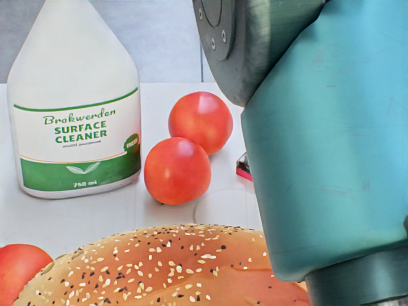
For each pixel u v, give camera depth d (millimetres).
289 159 386
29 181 886
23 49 824
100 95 835
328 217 374
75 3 792
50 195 894
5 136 959
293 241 386
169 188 869
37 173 877
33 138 852
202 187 879
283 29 386
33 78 820
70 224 880
